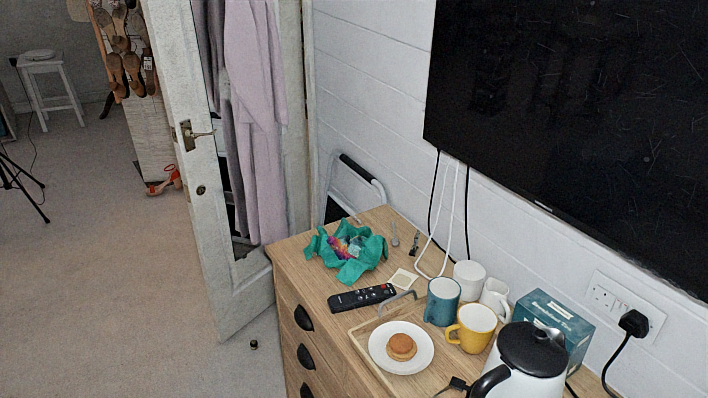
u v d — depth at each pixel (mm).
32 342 2115
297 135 2019
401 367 1028
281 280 1397
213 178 1724
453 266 1329
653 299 905
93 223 2866
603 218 786
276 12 1704
